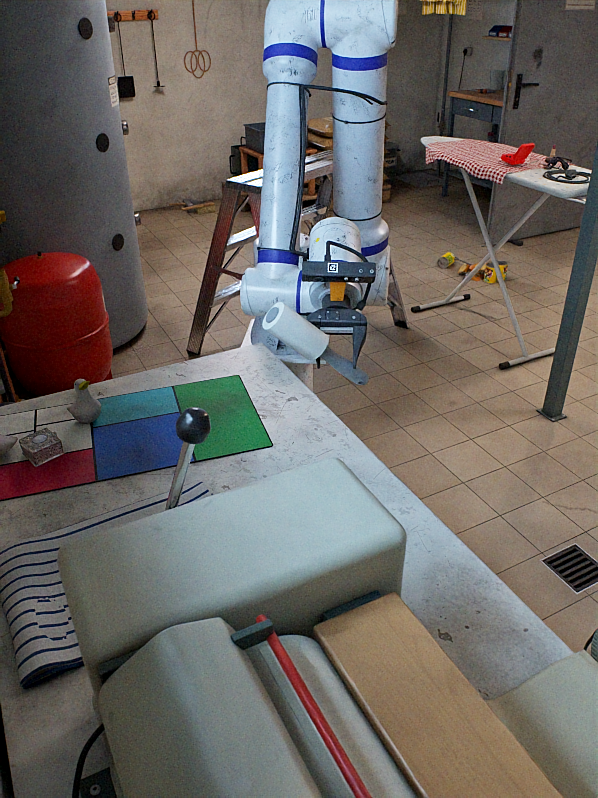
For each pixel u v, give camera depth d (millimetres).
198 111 5216
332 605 653
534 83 4002
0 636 893
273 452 1246
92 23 2605
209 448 1255
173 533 656
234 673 511
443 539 1045
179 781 446
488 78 5512
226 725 467
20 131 2580
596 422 2711
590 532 2166
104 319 2733
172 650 521
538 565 2047
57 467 1210
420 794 500
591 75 4256
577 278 2422
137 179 5250
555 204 4661
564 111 4295
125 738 490
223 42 5050
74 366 2647
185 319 3598
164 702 492
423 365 3134
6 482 1174
